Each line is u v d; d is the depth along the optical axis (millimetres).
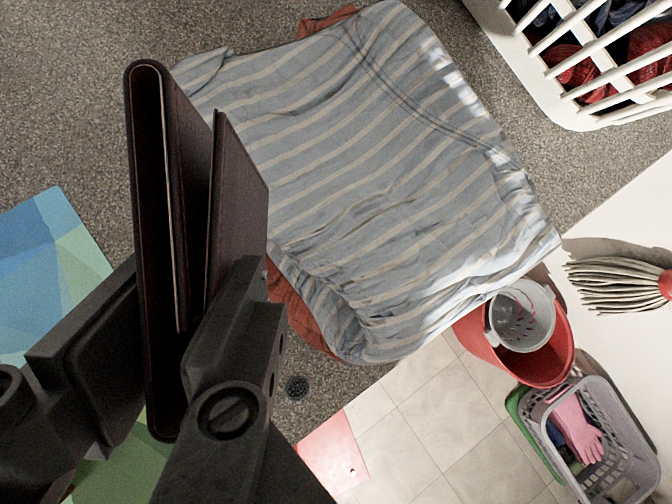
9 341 309
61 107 335
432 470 1245
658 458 1201
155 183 84
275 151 315
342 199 299
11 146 325
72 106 336
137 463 314
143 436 317
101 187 333
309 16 378
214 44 361
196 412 53
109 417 71
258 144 310
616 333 1027
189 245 81
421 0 398
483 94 398
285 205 291
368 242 266
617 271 811
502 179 313
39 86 334
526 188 317
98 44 345
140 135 78
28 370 65
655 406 1065
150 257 79
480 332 1082
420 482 1236
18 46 335
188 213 82
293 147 323
